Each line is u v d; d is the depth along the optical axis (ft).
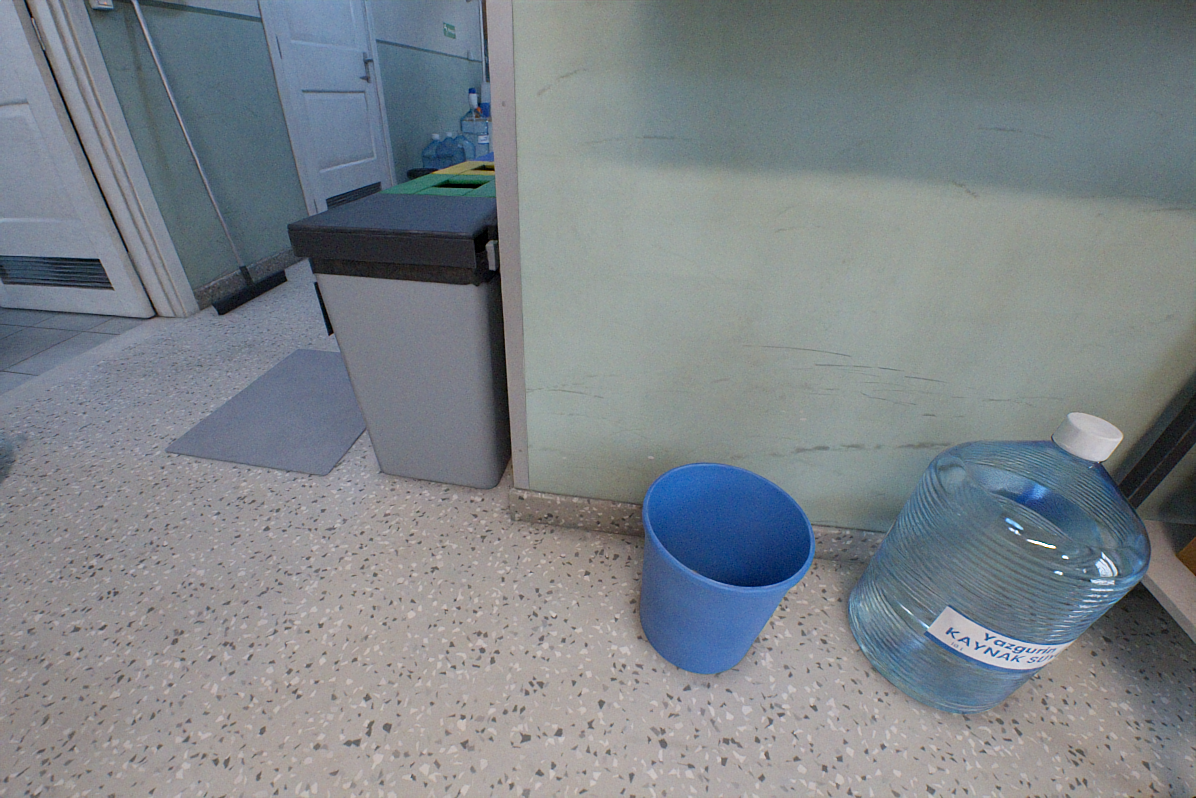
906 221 1.961
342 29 8.846
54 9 4.314
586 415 2.806
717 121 1.877
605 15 1.738
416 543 3.186
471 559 3.087
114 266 5.827
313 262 2.726
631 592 2.900
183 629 2.595
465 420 3.240
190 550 3.066
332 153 9.087
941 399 2.386
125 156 5.203
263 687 2.354
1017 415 2.363
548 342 2.573
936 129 1.760
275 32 7.216
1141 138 1.636
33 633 2.500
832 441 2.636
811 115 1.810
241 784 1.986
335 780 2.026
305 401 4.581
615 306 2.396
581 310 2.438
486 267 2.635
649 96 1.866
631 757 2.143
